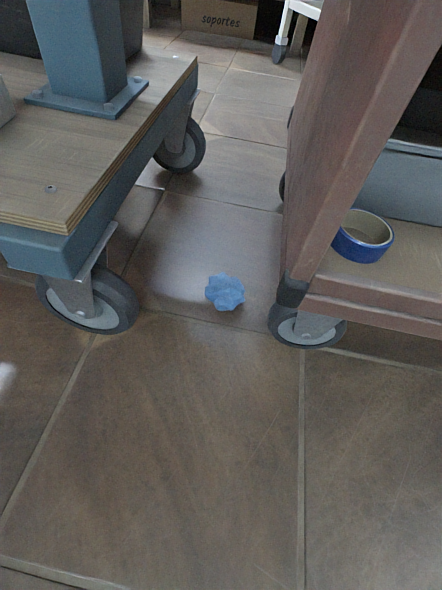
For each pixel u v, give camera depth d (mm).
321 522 301
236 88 1028
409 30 131
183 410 356
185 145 608
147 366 385
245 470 323
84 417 340
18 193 242
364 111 160
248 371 395
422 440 361
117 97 361
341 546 290
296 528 296
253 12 1373
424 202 329
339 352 428
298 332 376
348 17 243
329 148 217
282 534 292
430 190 316
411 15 128
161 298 453
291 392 383
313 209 228
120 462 316
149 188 624
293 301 281
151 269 486
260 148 775
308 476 325
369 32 179
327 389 390
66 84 339
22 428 326
